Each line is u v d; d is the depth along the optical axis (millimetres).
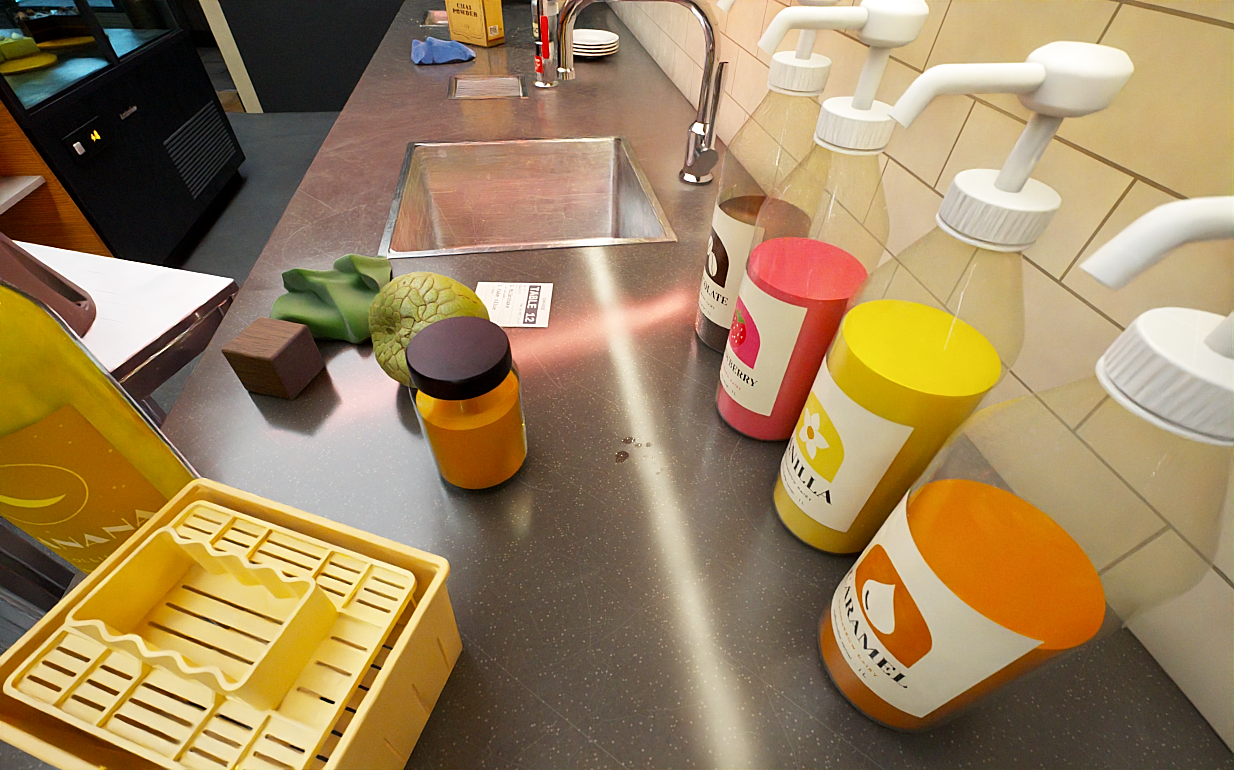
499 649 331
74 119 1718
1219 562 302
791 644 339
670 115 1046
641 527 396
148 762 264
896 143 521
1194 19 290
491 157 931
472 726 301
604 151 957
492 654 329
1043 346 391
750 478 430
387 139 915
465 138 928
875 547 273
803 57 379
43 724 243
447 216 992
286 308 518
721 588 364
